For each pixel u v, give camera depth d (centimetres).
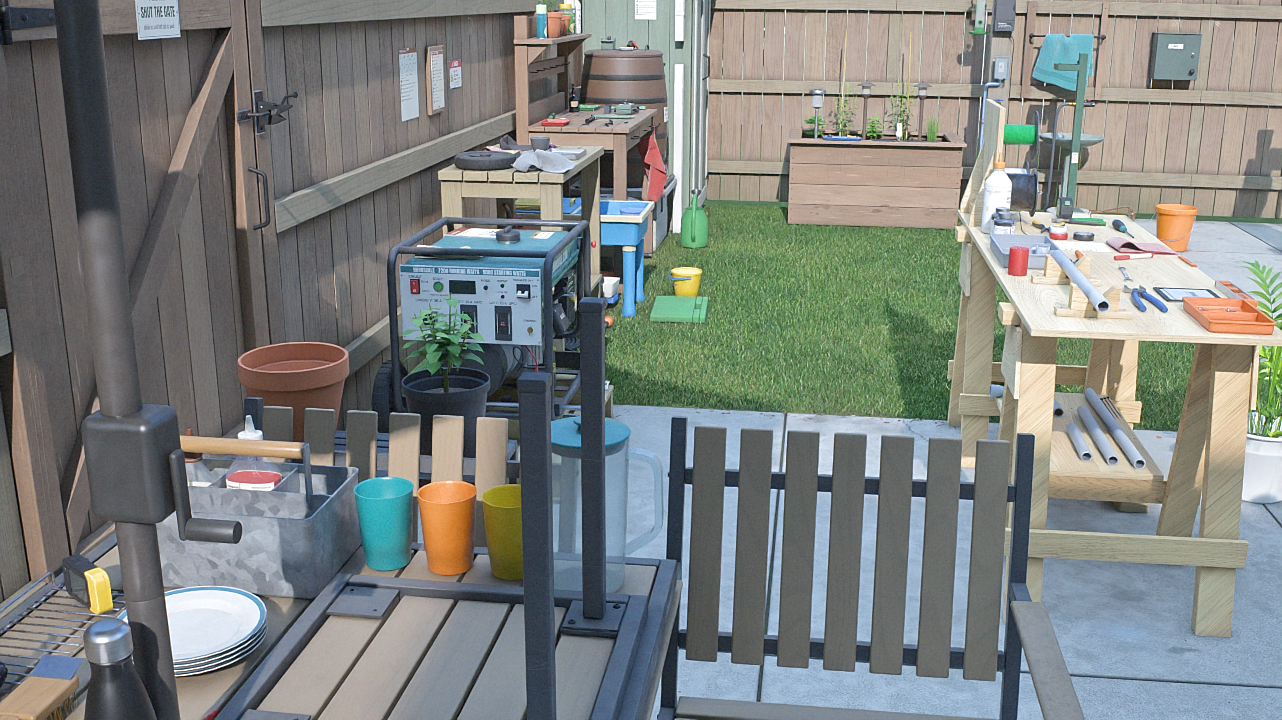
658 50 772.9
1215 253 784.7
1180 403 491.4
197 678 154.2
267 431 207.0
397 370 395.5
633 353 555.8
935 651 195.9
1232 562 306.4
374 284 465.2
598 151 574.4
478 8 573.2
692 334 582.4
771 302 639.2
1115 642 307.6
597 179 586.8
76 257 273.0
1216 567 308.8
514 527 178.0
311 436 206.0
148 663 120.4
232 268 348.9
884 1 885.3
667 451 436.7
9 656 156.9
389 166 463.6
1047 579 341.4
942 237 822.5
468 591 171.6
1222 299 307.3
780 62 911.1
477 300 387.2
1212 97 872.3
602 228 605.8
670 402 489.5
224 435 347.5
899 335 588.0
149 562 118.1
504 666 154.8
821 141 841.5
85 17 103.6
